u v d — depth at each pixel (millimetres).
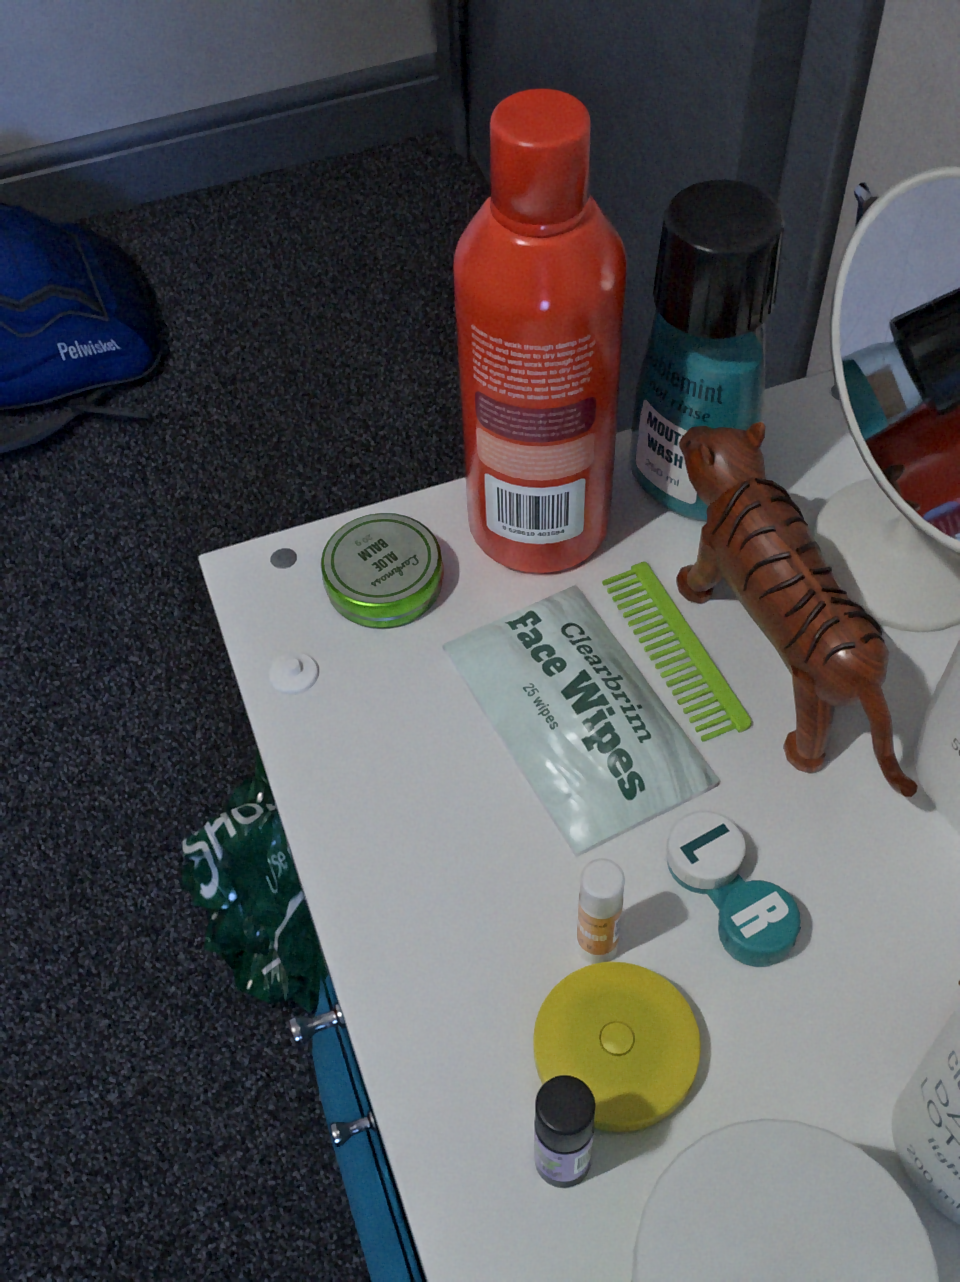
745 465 616
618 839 606
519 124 519
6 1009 1378
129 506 1750
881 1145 529
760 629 615
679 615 670
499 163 526
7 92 1911
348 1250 1238
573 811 603
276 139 2090
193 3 1906
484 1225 517
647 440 687
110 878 1455
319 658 666
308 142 2113
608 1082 533
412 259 2005
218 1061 1340
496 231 549
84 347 1789
